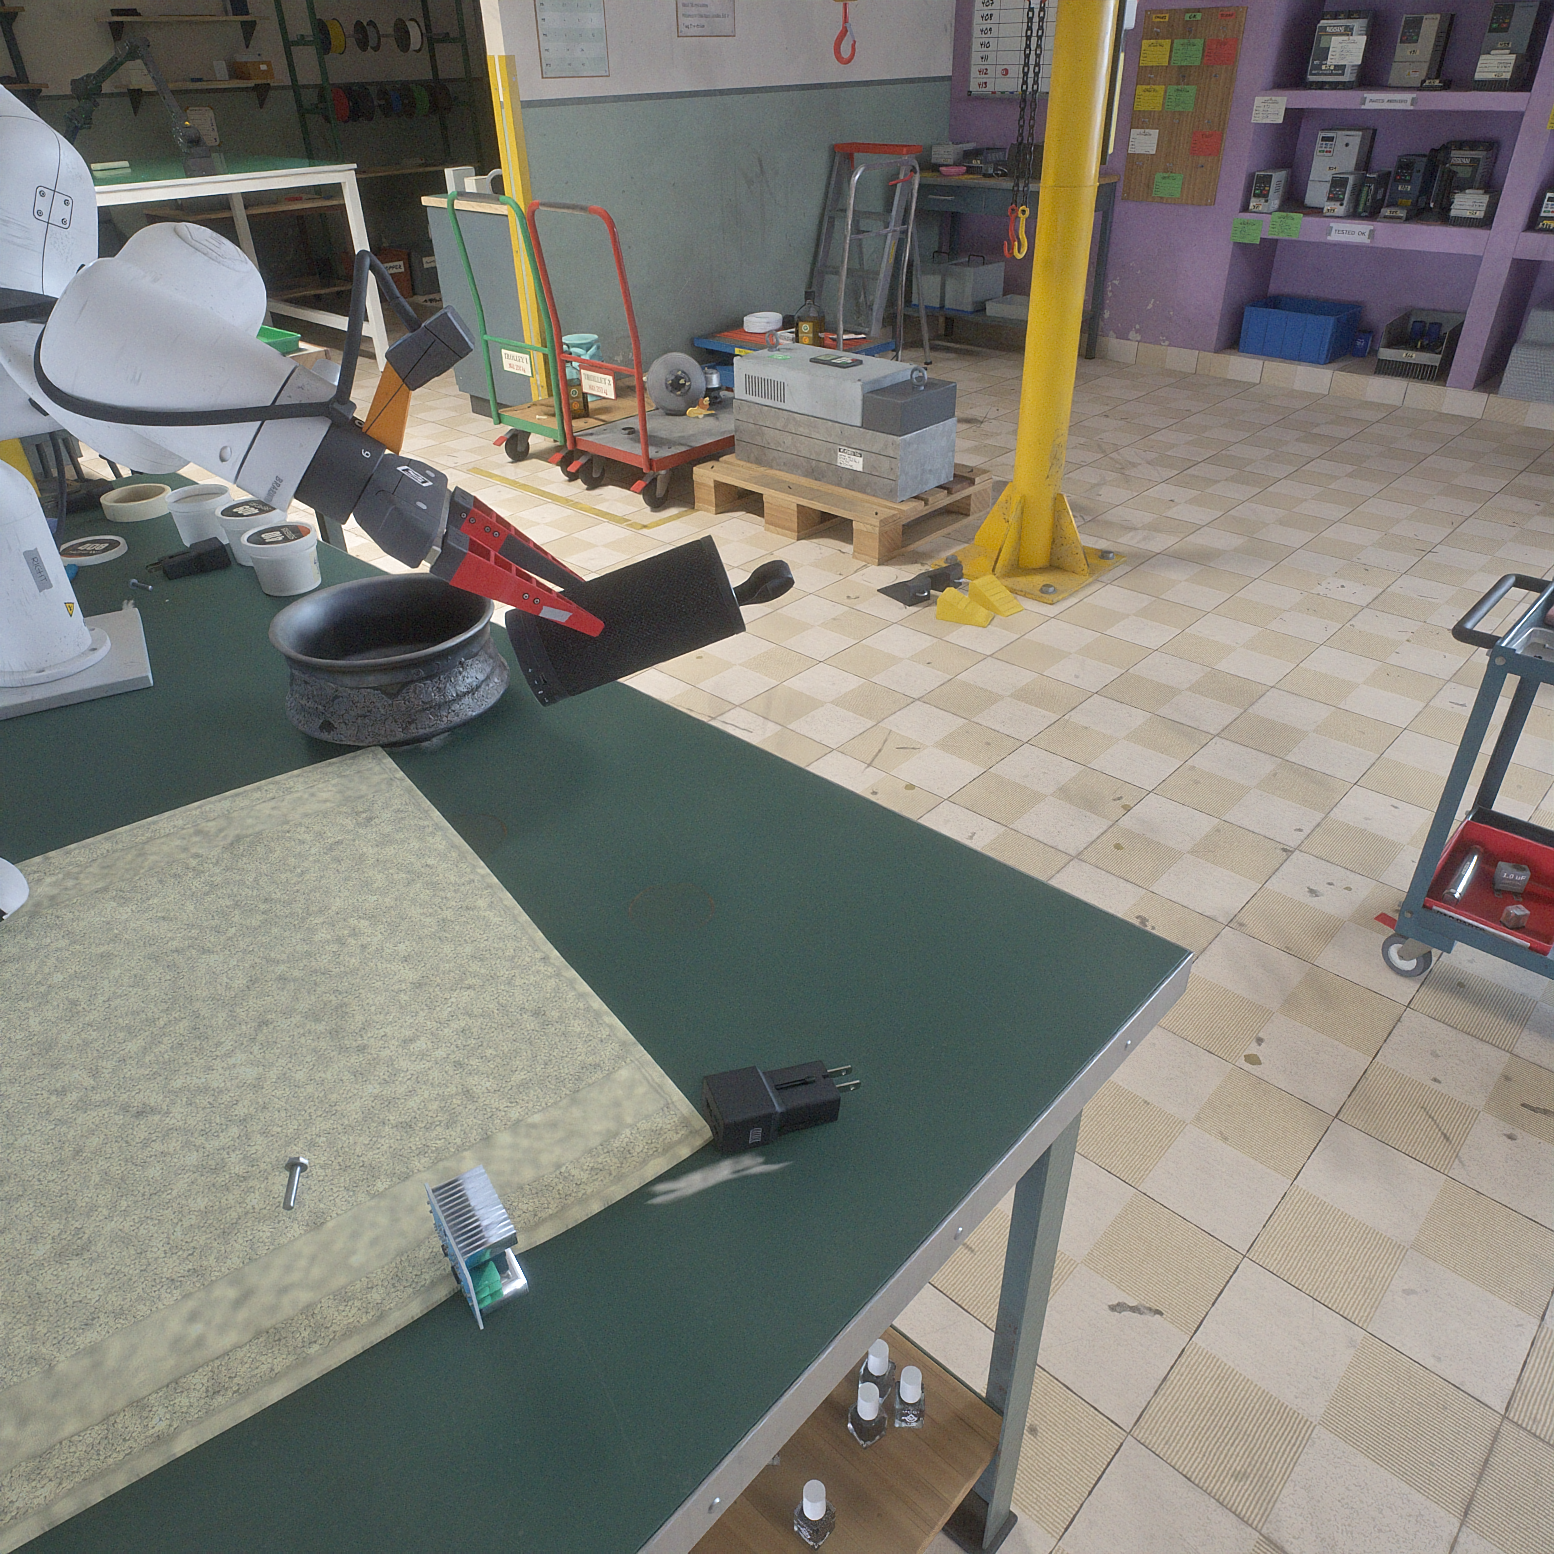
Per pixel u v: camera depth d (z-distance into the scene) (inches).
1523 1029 71.03
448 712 40.24
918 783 95.93
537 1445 20.52
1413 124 187.89
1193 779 95.57
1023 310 209.29
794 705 107.66
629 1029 29.15
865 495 140.04
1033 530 129.84
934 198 207.23
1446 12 179.13
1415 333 195.14
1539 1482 48.96
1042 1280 38.00
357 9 271.63
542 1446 20.50
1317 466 163.25
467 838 36.37
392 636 45.35
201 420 22.59
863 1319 22.63
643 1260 23.60
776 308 205.95
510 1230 21.82
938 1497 41.78
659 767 39.70
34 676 44.40
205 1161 25.73
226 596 53.06
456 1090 27.35
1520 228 168.15
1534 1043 70.03
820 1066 26.88
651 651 27.37
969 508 146.23
